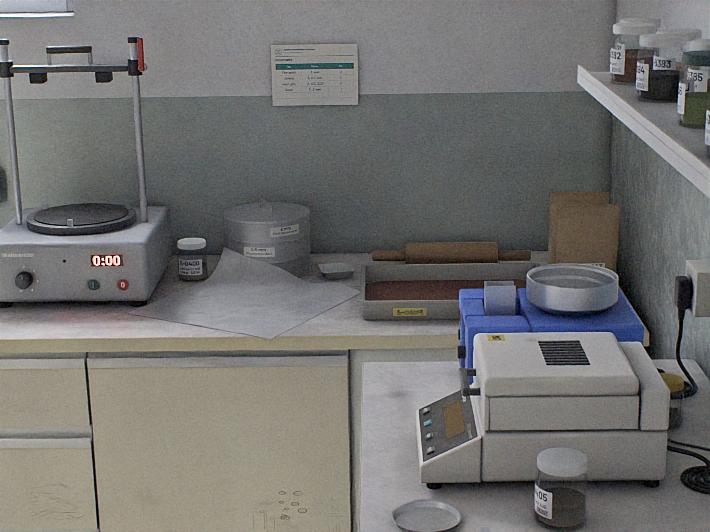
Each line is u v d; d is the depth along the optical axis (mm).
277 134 3207
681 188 2466
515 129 3194
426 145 3209
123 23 3139
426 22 3127
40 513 2806
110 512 2803
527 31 3129
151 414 2740
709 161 1431
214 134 3209
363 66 3158
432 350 2711
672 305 2553
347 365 2699
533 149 3207
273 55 3145
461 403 1950
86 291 2845
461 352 2090
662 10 2612
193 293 2950
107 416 2742
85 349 2668
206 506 2796
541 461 1702
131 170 3237
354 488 2800
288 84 3164
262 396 2725
